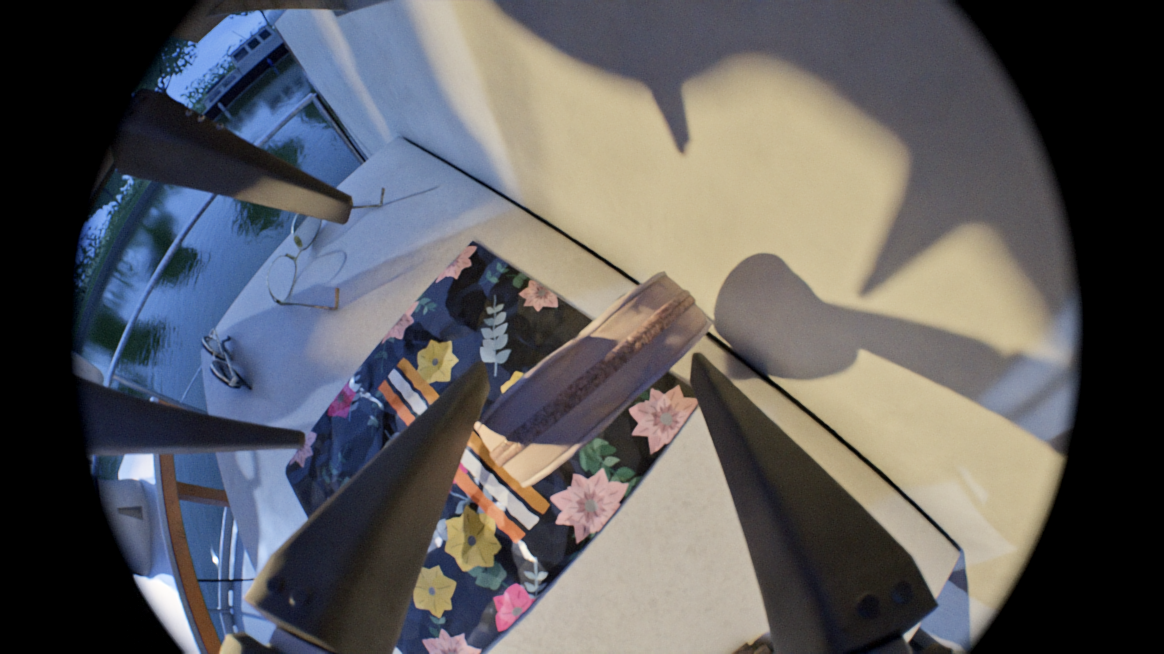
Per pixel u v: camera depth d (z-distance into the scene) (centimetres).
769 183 11.7
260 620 79.0
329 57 38.8
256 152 7.7
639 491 21.0
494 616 18.5
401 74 27.2
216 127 6.5
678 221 18.0
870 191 8.5
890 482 18.0
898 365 12.1
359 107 50.7
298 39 42.9
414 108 32.4
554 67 14.7
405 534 6.6
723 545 18.6
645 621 17.4
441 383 26.2
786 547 5.1
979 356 7.8
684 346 12.1
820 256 12.2
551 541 20.4
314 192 9.2
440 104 27.2
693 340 12.2
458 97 23.8
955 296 7.8
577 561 19.7
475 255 30.8
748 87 9.1
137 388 60.8
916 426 13.0
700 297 22.2
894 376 12.7
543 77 15.8
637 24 9.8
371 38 24.4
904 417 13.5
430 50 20.3
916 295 9.3
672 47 9.8
